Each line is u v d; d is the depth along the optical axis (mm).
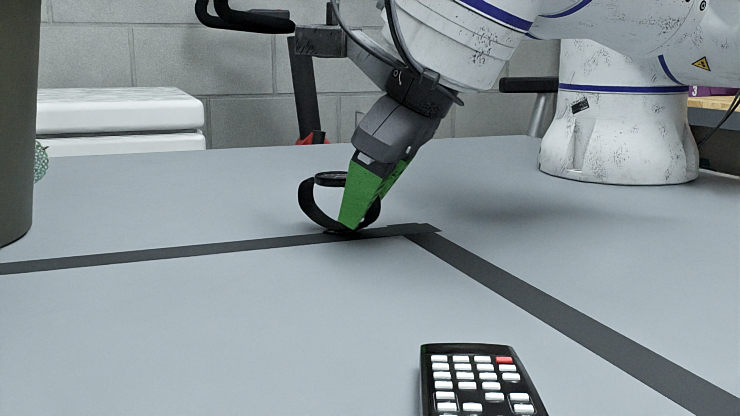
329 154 1033
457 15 457
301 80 1732
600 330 386
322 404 305
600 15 511
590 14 509
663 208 687
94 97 1440
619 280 471
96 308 416
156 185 794
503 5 454
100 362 345
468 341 372
